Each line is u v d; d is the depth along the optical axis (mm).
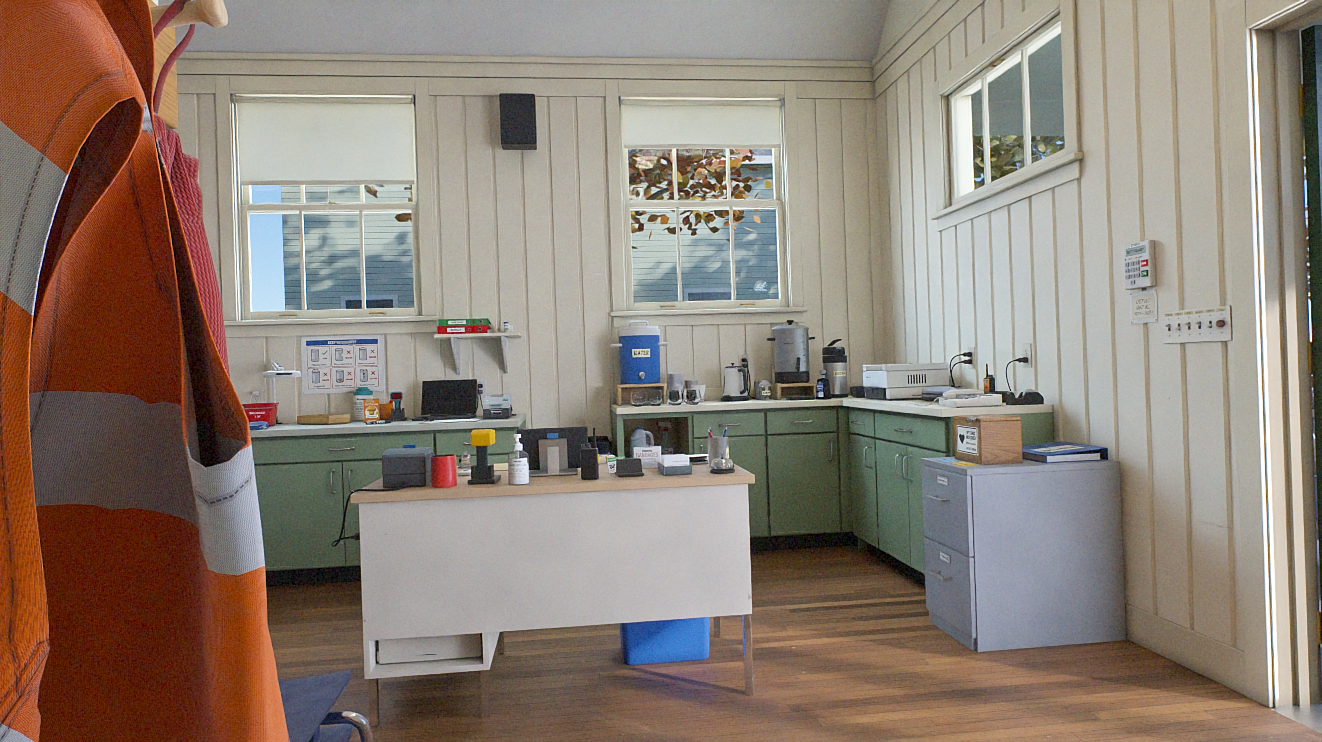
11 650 289
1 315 300
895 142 5132
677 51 5217
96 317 356
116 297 359
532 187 5148
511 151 5133
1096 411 3257
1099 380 3232
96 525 363
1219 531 2656
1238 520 2578
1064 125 3374
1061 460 3131
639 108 5255
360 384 5006
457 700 2732
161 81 557
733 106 5330
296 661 3168
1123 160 3052
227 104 4912
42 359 338
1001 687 2689
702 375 5273
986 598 3028
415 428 4335
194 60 4884
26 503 295
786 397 4913
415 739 2447
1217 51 2617
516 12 4949
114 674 367
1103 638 3083
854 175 5404
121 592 367
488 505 2575
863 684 2753
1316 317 2459
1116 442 3153
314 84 4974
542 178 5155
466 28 4978
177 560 369
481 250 5107
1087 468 3079
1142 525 3015
